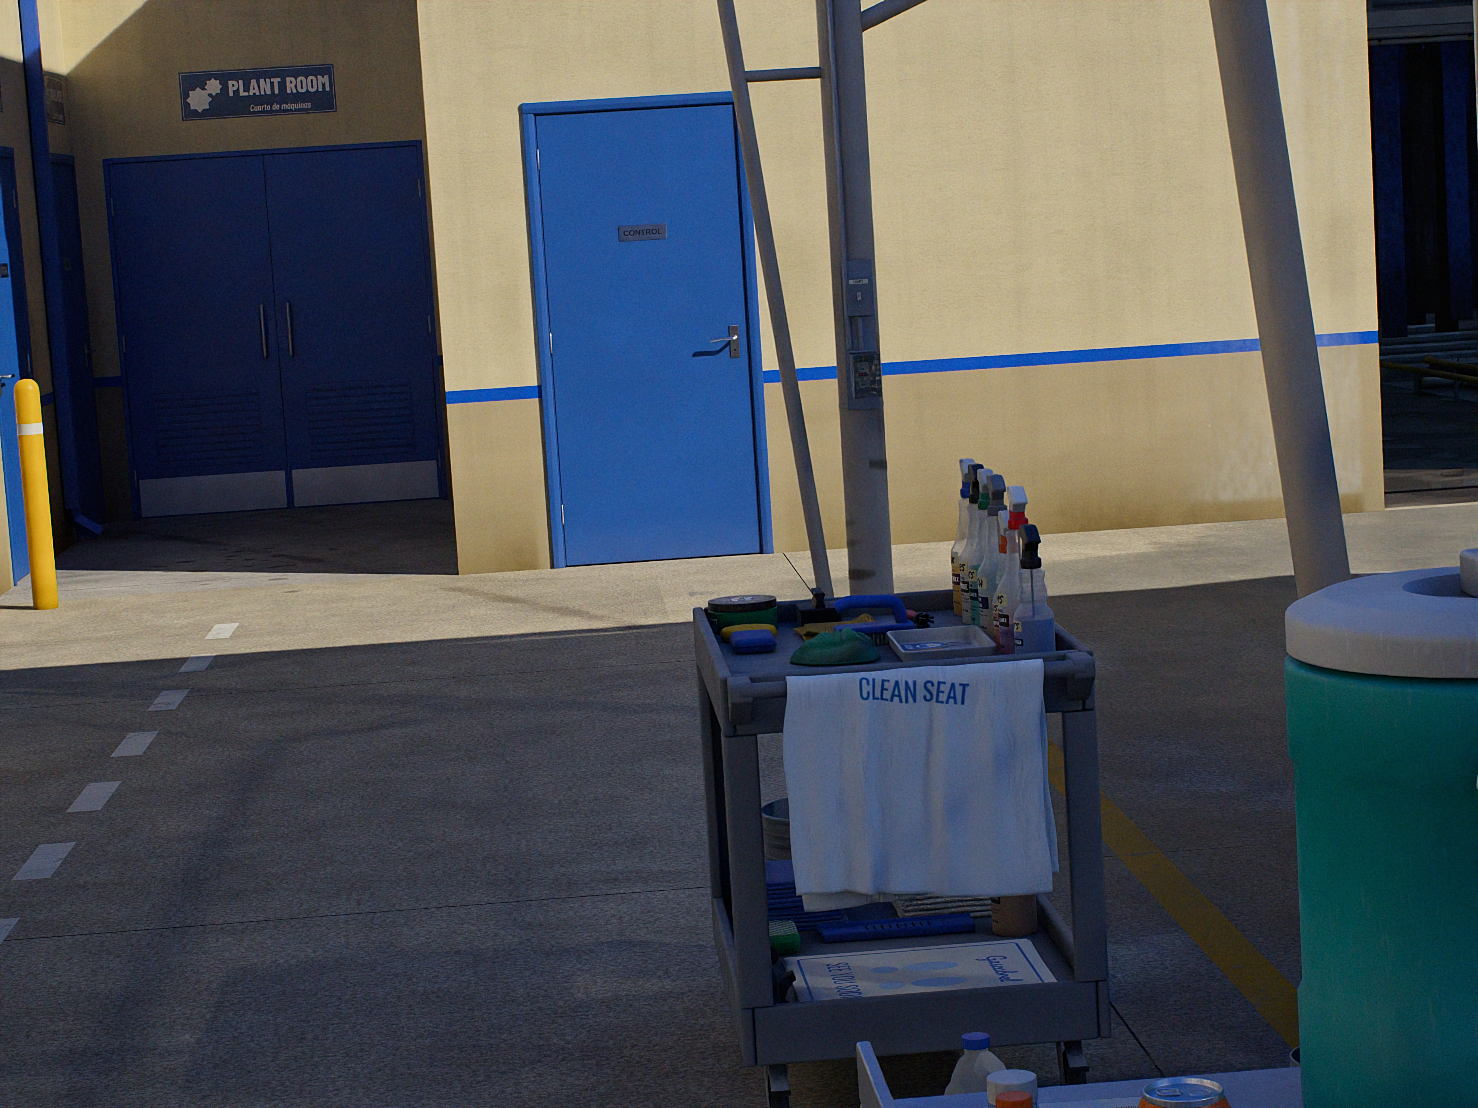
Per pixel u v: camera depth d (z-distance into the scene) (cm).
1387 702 208.8
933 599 595.9
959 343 1397.2
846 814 499.7
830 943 568.4
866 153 918.7
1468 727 205.8
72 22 1731.9
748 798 507.0
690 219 1382.0
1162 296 1401.3
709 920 687.0
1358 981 214.5
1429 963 209.8
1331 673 213.6
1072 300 1398.6
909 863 501.3
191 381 1760.2
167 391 1759.9
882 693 498.2
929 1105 239.8
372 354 1765.9
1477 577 220.7
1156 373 1405.2
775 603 584.0
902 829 500.3
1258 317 281.2
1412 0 2311.2
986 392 1400.6
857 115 915.3
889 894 504.9
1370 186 1402.3
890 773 499.4
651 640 1141.7
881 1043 513.5
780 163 1381.8
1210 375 1407.1
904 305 1393.3
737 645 553.4
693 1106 545.3
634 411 1390.3
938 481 1403.7
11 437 1483.9
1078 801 511.0
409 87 1749.6
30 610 1358.8
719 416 1393.4
